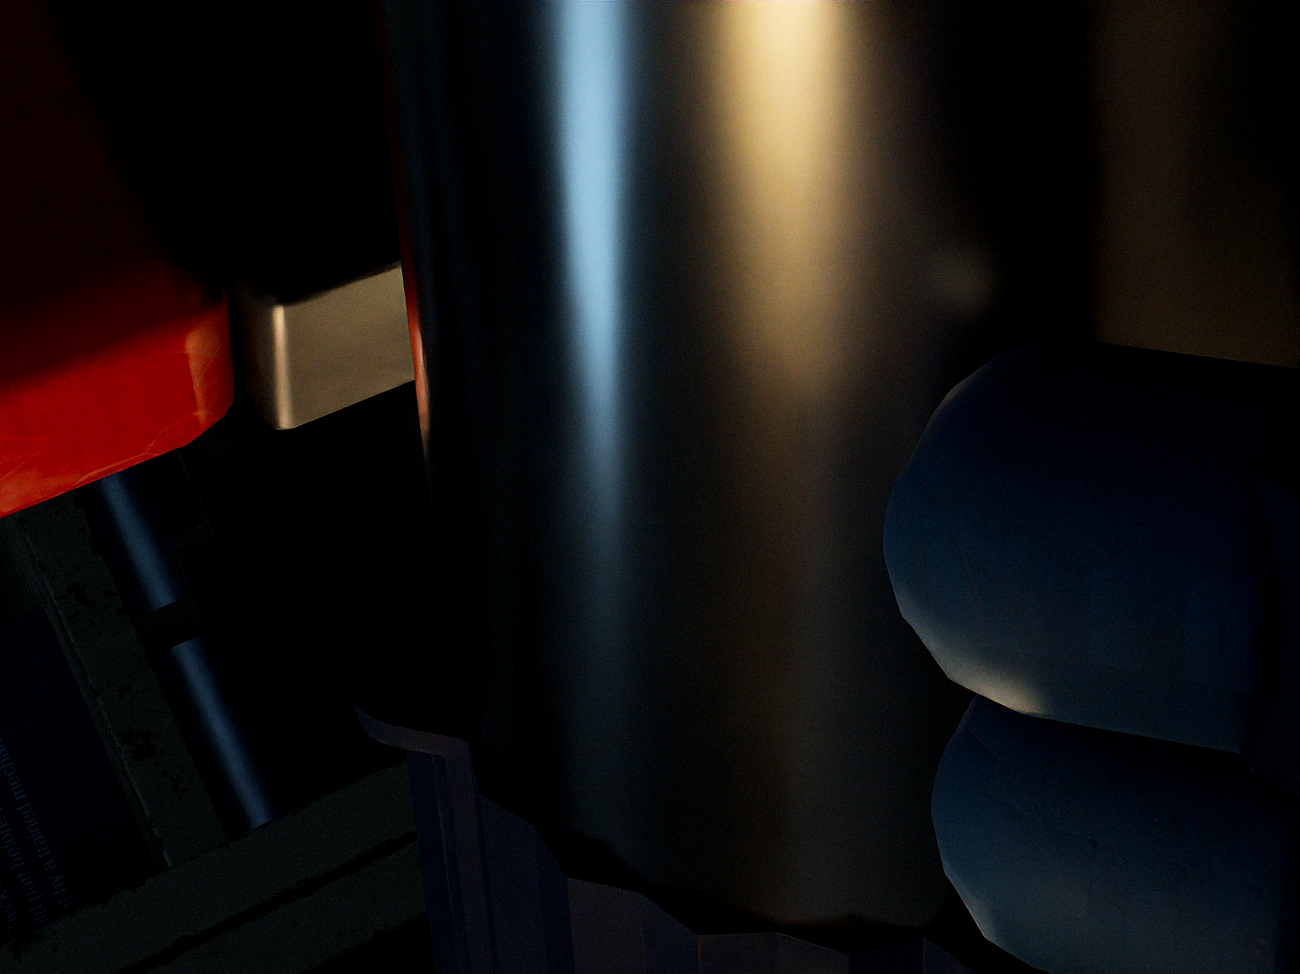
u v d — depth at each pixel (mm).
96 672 1376
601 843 145
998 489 105
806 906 142
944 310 121
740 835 140
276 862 1365
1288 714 103
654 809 141
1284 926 111
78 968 1321
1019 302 122
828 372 123
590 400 128
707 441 126
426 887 168
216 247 311
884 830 139
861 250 119
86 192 303
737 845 141
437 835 163
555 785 145
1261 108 123
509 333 129
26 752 1412
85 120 309
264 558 2281
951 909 143
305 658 2260
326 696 2253
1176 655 103
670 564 131
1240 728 105
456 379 136
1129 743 114
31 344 294
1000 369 110
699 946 143
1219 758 113
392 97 131
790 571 130
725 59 115
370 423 427
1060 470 105
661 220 120
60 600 1385
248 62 319
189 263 303
